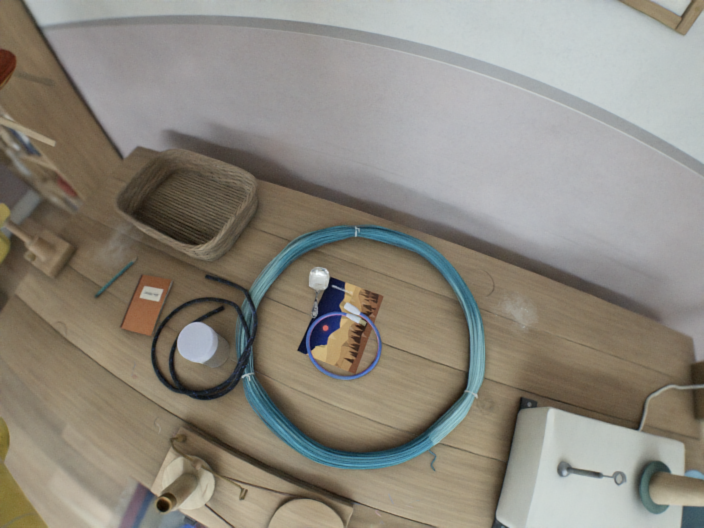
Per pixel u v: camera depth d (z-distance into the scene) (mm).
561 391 544
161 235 587
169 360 531
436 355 578
